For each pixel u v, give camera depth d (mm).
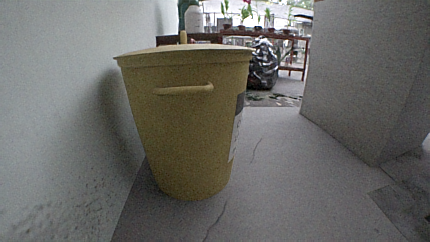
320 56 758
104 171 358
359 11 439
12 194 121
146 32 657
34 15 142
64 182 221
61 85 223
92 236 264
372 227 281
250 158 636
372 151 487
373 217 305
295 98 1320
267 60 1436
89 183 293
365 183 426
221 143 375
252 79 1511
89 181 294
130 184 500
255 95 1402
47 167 188
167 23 1403
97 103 342
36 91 170
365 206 346
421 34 244
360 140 554
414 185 346
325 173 513
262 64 1440
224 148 392
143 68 266
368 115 505
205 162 382
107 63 375
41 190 168
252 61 1471
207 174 408
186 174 394
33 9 137
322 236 307
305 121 918
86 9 255
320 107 823
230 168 484
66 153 235
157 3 1021
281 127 859
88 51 290
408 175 397
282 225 362
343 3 503
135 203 446
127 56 253
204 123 323
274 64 1474
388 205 319
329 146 665
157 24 1072
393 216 282
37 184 163
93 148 322
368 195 378
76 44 249
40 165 174
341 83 643
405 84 328
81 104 283
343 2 501
